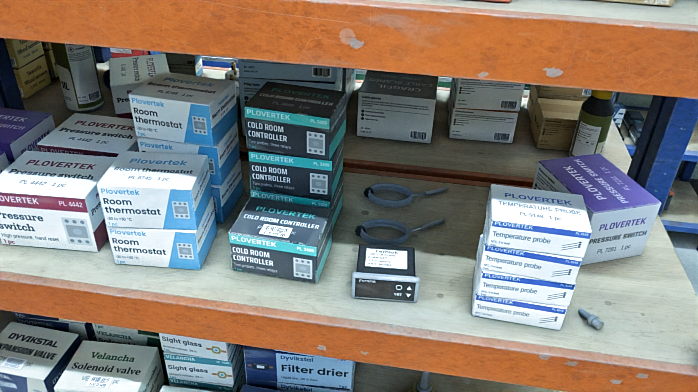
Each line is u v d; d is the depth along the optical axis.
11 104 1.024
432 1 0.488
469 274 0.755
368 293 0.705
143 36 0.518
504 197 0.649
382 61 0.497
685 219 2.728
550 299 0.658
